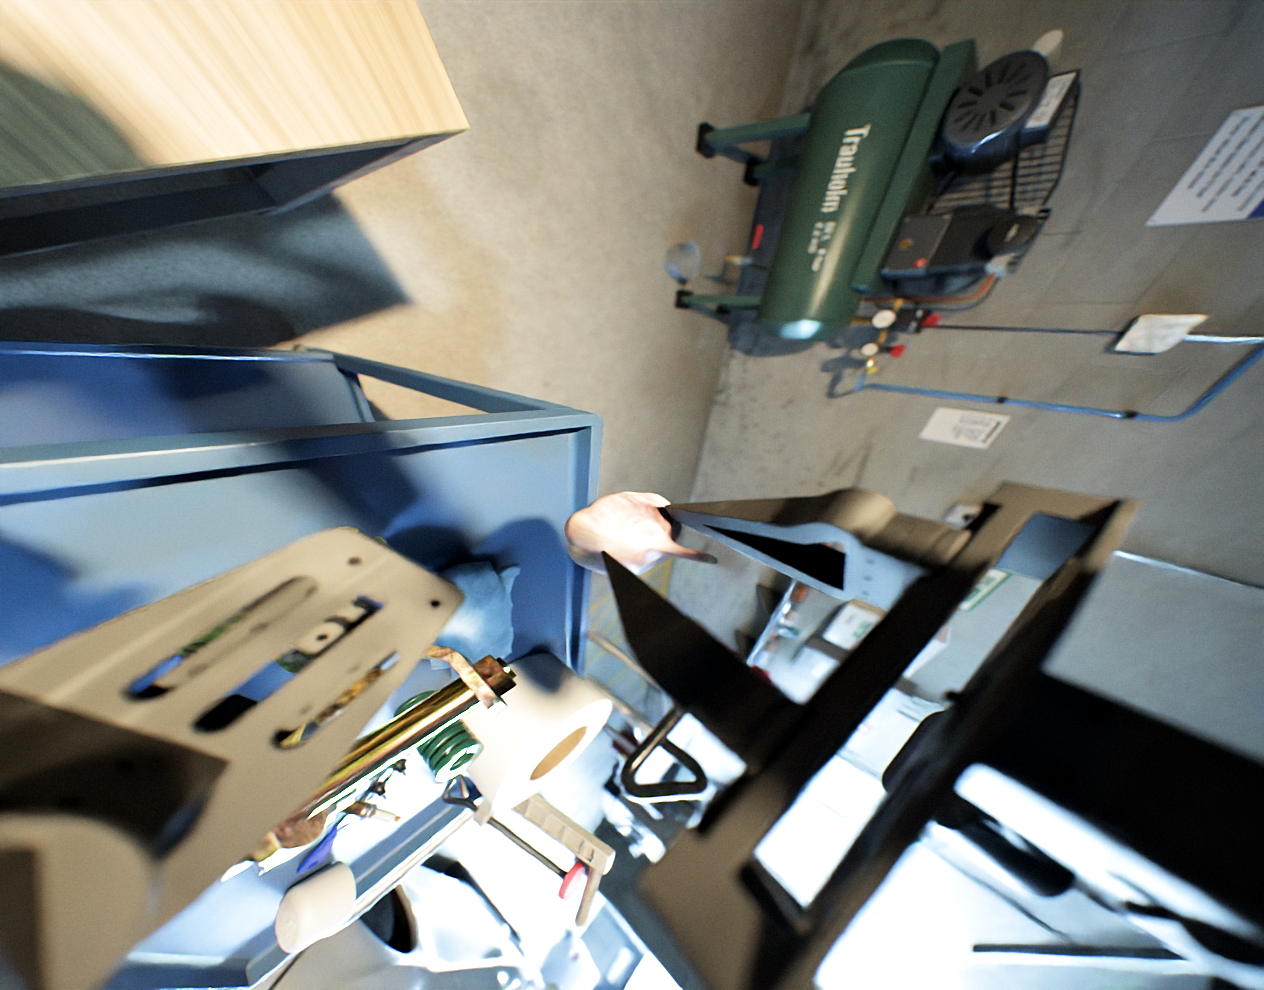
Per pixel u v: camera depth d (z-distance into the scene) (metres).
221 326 0.632
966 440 1.376
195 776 0.071
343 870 0.355
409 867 0.474
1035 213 0.853
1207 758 0.057
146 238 0.540
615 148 0.944
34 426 0.425
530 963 2.311
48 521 0.138
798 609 2.269
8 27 0.171
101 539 0.150
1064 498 0.093
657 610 0.105
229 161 0.234
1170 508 1.149
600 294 1.131
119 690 0.074
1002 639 0.104
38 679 0.069
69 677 0.071
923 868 2.698
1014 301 1.145
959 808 0.108
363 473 0.207
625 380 1.400
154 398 0.477
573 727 0.378
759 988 0.050
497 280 0.905
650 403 1.580
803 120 0.971
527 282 0.958
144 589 0.167
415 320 0.827
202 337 0.624
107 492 0.144
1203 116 0.841
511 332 0.995
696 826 0.068
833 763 2.767
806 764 0.068
